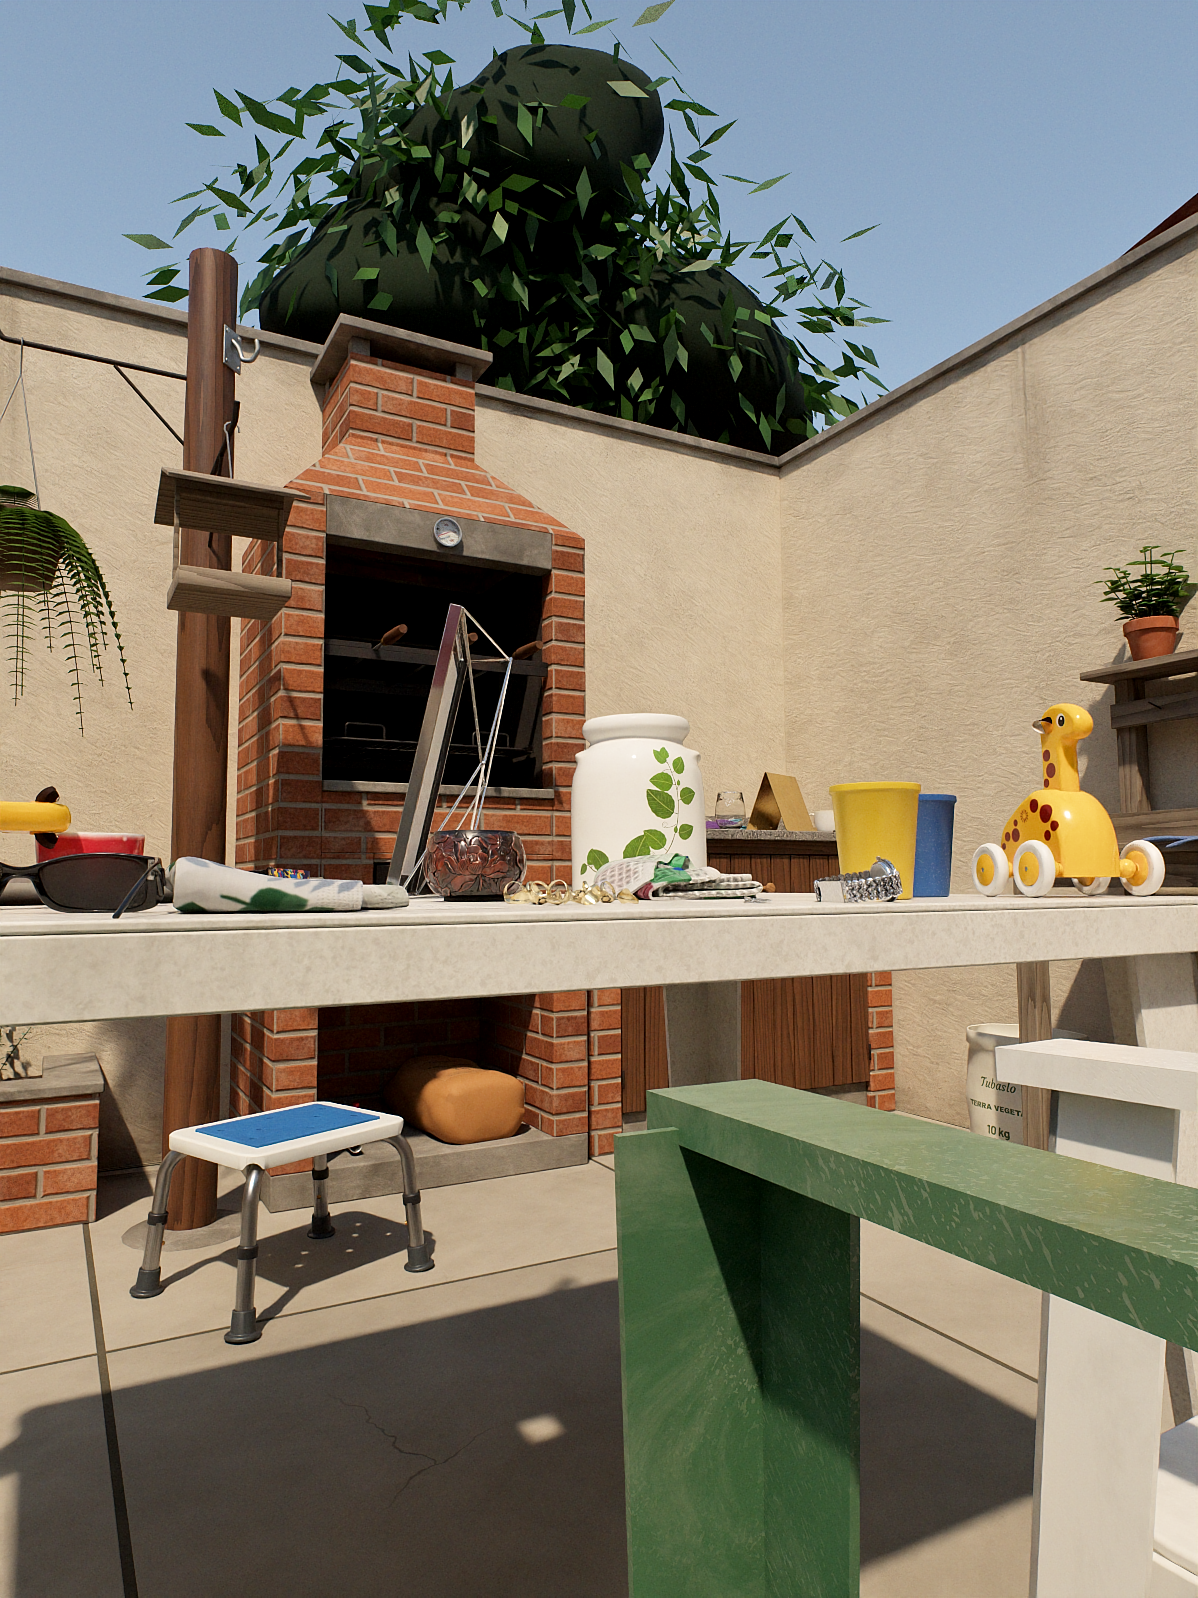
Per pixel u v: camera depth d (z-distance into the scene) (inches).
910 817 32.54
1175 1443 19.49
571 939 22.15
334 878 93.04
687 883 34.74
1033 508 112.25
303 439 117.88
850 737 136.68
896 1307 68.03
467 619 122.48
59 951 17.43
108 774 105.38
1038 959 29.31
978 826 117.40
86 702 104.90
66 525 80.58
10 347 104.01
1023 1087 88.80
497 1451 51.05
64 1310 68.36
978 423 119.39
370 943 20.02
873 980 125.98
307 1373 59.33
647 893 34.05
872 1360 60.51
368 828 94.91
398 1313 67.55
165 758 108.13
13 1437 52.62
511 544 104.30
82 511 106.08
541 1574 41.94
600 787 49.98
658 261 266.95
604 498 137.01
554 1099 101.93
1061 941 29.84
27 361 104.66
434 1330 64.94
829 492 142.09
